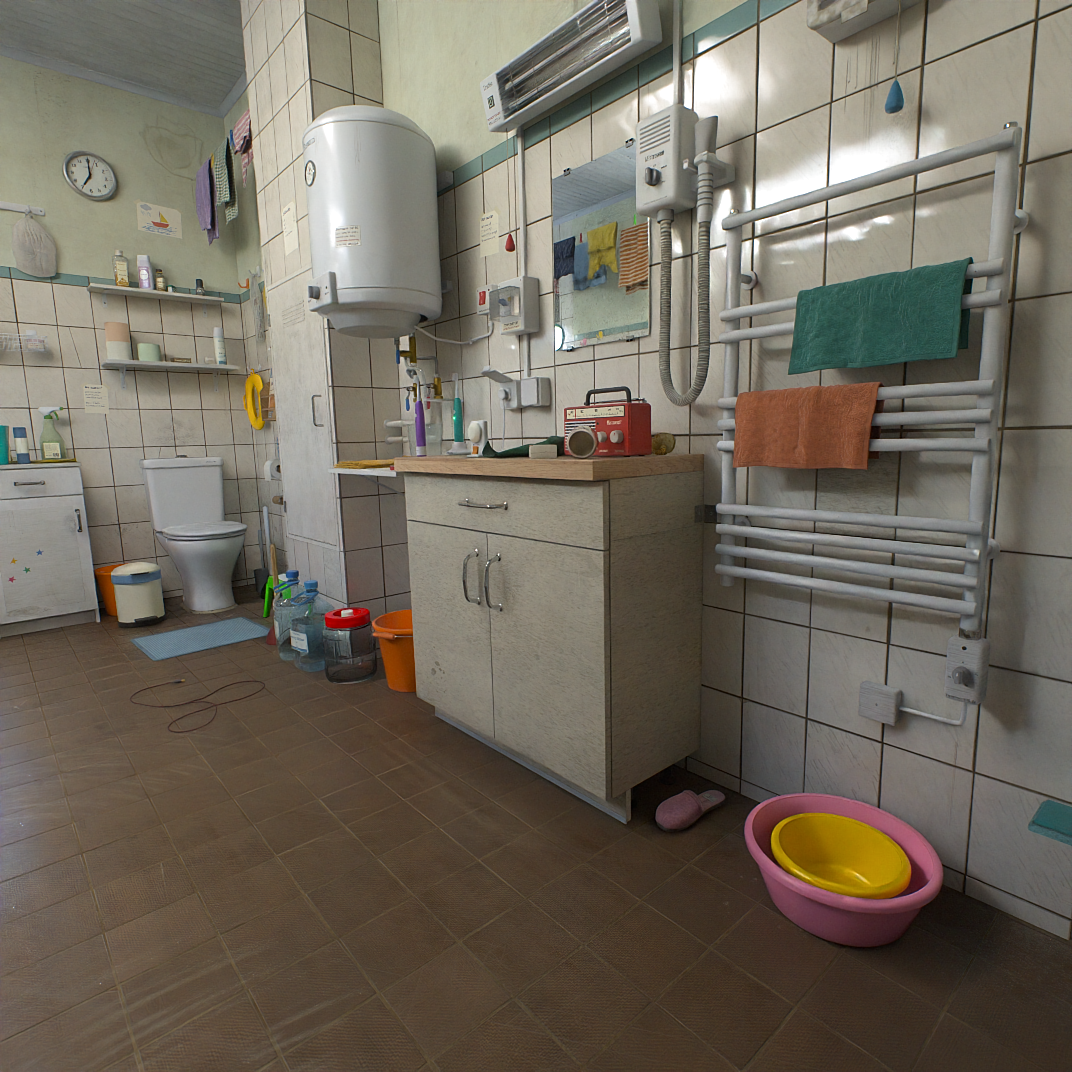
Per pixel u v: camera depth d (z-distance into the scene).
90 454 3.374
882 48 1.136
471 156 2.027
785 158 1.287
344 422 2.390
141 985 1.045
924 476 1.167
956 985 1.009
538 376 1.857
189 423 3.668
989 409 1.006
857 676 1.302
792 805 1.324
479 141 1.989
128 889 1.272
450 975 1.050
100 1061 0.918
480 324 2.093
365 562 2.502
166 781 1.677
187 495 3.534
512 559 1.538
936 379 1.134
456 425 1.918
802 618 1.376
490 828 1.442
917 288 1.046
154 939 1.142
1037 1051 0.899
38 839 1.443
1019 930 1.114
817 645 1.359
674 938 1.115
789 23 1.251
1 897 1.259
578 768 1.447
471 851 1.363
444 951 1.101
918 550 1.100
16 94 3.047
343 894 1.244
